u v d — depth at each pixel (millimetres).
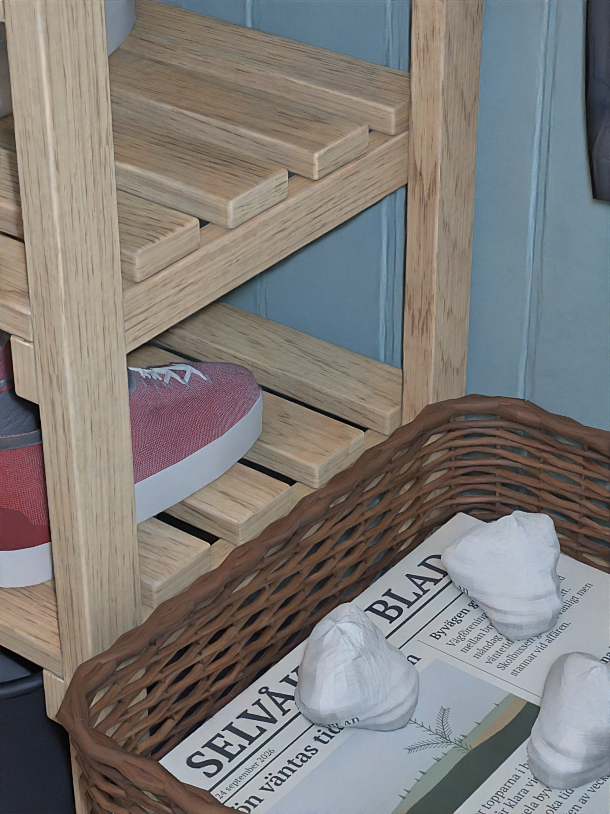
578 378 1066
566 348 1062
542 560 955
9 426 959
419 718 916
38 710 979
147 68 1025
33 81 741
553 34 985
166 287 874
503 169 1037
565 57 982
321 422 1068
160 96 994
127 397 843
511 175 1035
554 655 955
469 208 1030
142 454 970
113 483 855
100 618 880
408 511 1026
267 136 953
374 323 1143
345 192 966
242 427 1026
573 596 994
